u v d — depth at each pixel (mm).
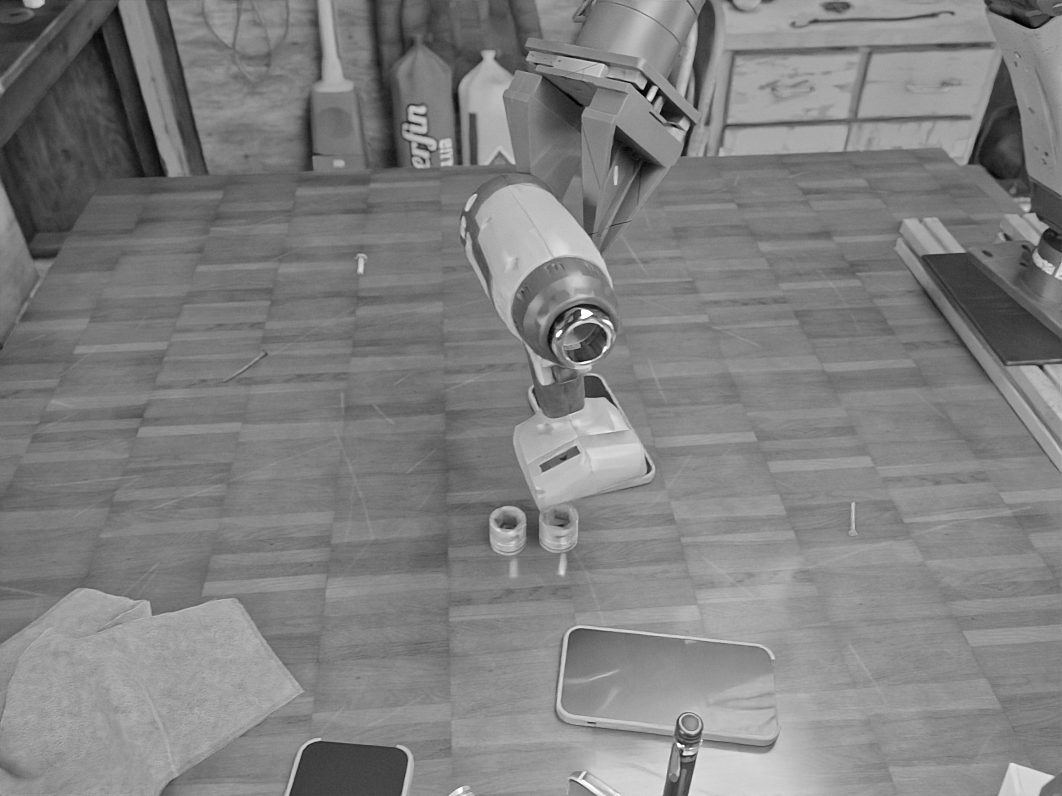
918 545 733
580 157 626
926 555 725
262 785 582
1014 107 2750
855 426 841
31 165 2597
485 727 612
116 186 1200
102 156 2599
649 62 559
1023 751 599
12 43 1546
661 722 605
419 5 2189
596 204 565
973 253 965
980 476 792
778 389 882
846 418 850
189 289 1014
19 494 776
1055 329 871
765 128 2146
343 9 2300
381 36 2223
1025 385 838
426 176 1221
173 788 580
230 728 609
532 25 2253
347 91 2268
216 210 1151
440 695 631
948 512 760
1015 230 1041
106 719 591
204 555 725
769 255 1069
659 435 832
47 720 589
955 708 623
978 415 853
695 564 718
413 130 2207
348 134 2321
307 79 2403
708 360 917
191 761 592
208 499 772
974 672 644
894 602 690
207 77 2377
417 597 694
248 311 982
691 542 735
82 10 1808
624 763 593
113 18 2230
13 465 803
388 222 1128
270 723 615
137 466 802
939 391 880
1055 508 764
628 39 553
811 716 618
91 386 886
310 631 671
